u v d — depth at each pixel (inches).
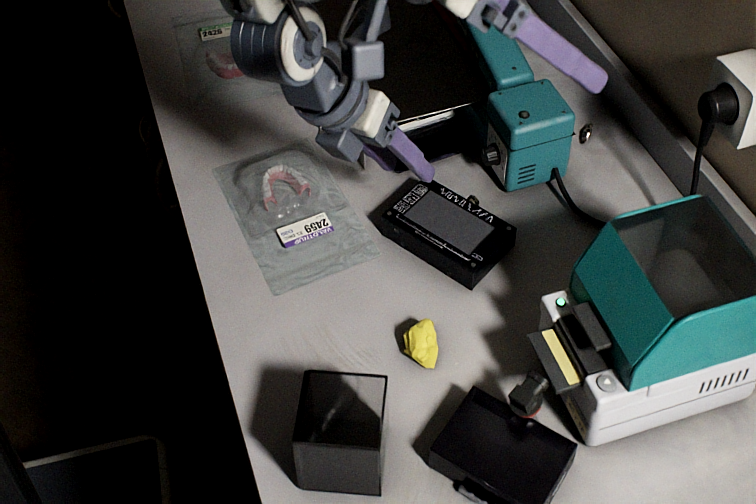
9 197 97.06
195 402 79.79
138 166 100.04
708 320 31.40
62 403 79.89
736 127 37.78
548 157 43.57
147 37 53.77
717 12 39.95
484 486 33.28
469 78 46.90
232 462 75.86
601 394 32.99
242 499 73.64
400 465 34.98
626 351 32.58
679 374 33.24
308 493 34.25
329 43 31.93
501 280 41.05
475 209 42.38
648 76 46.37
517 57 44.37
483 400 35.40
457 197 42.92
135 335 84.72
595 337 33.55
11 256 91.45
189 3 56.08
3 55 113.86
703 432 35.77
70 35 116.53
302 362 38.22
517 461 33.63
